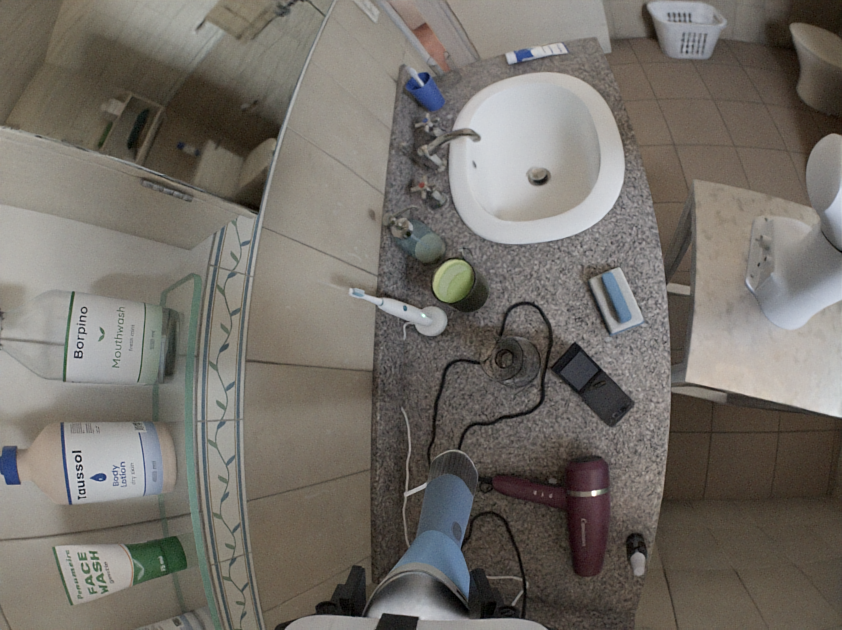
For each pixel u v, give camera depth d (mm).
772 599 350
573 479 484
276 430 465
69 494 152
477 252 663
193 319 246
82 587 153
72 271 206
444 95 727
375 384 663
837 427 699
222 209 251
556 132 699
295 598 464
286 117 431
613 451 517
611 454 519
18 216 135
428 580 156
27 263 157
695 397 1071
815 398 338
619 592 479
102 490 180
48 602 137
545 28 1115
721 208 436
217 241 366
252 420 428
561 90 576
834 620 186
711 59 888
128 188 181
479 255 660
